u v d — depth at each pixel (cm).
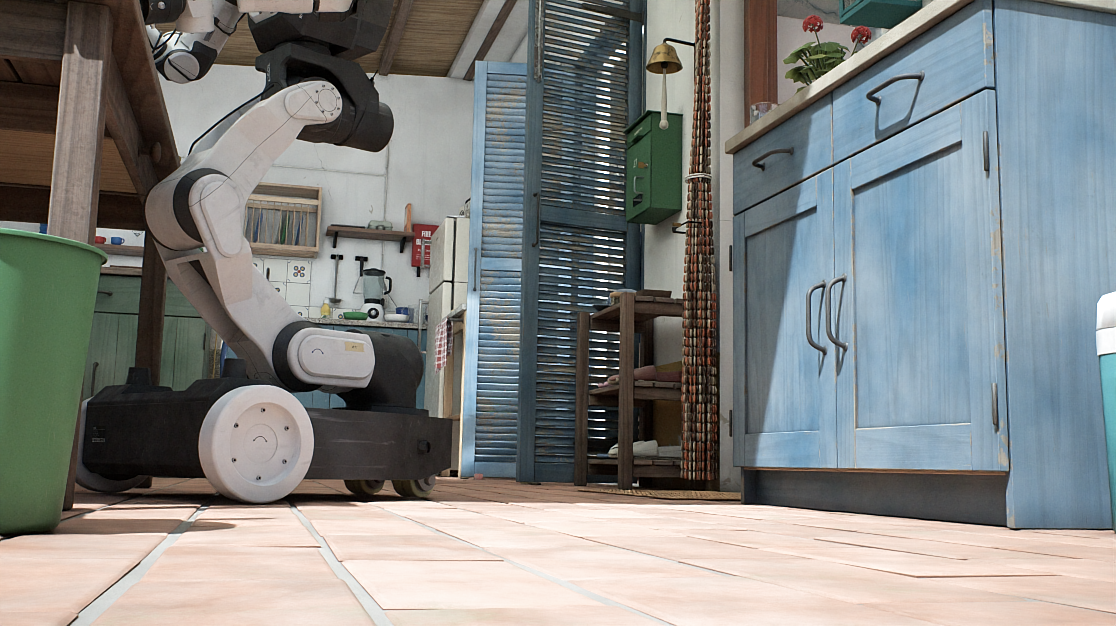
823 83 205.8
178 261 206.2
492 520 145.8
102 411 205.6
